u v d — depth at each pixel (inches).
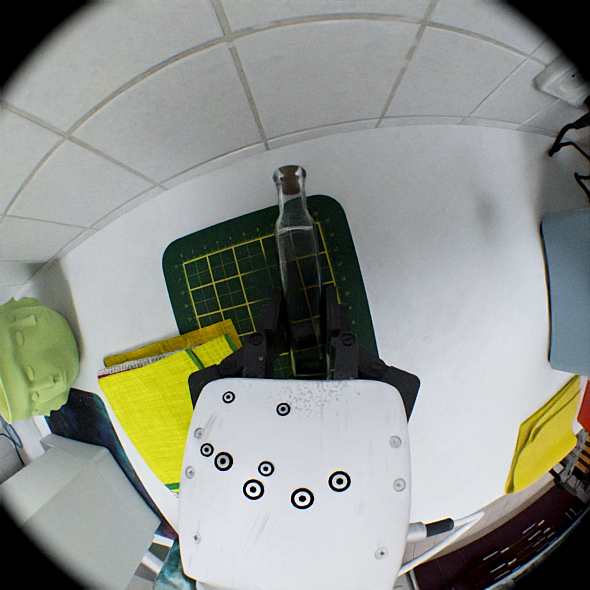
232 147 6.43
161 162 5.74
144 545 6.75
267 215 7.37
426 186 7.08
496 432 7.82
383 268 7.46
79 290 8.20
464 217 7.09
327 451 2.92
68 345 7.55
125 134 3.85
